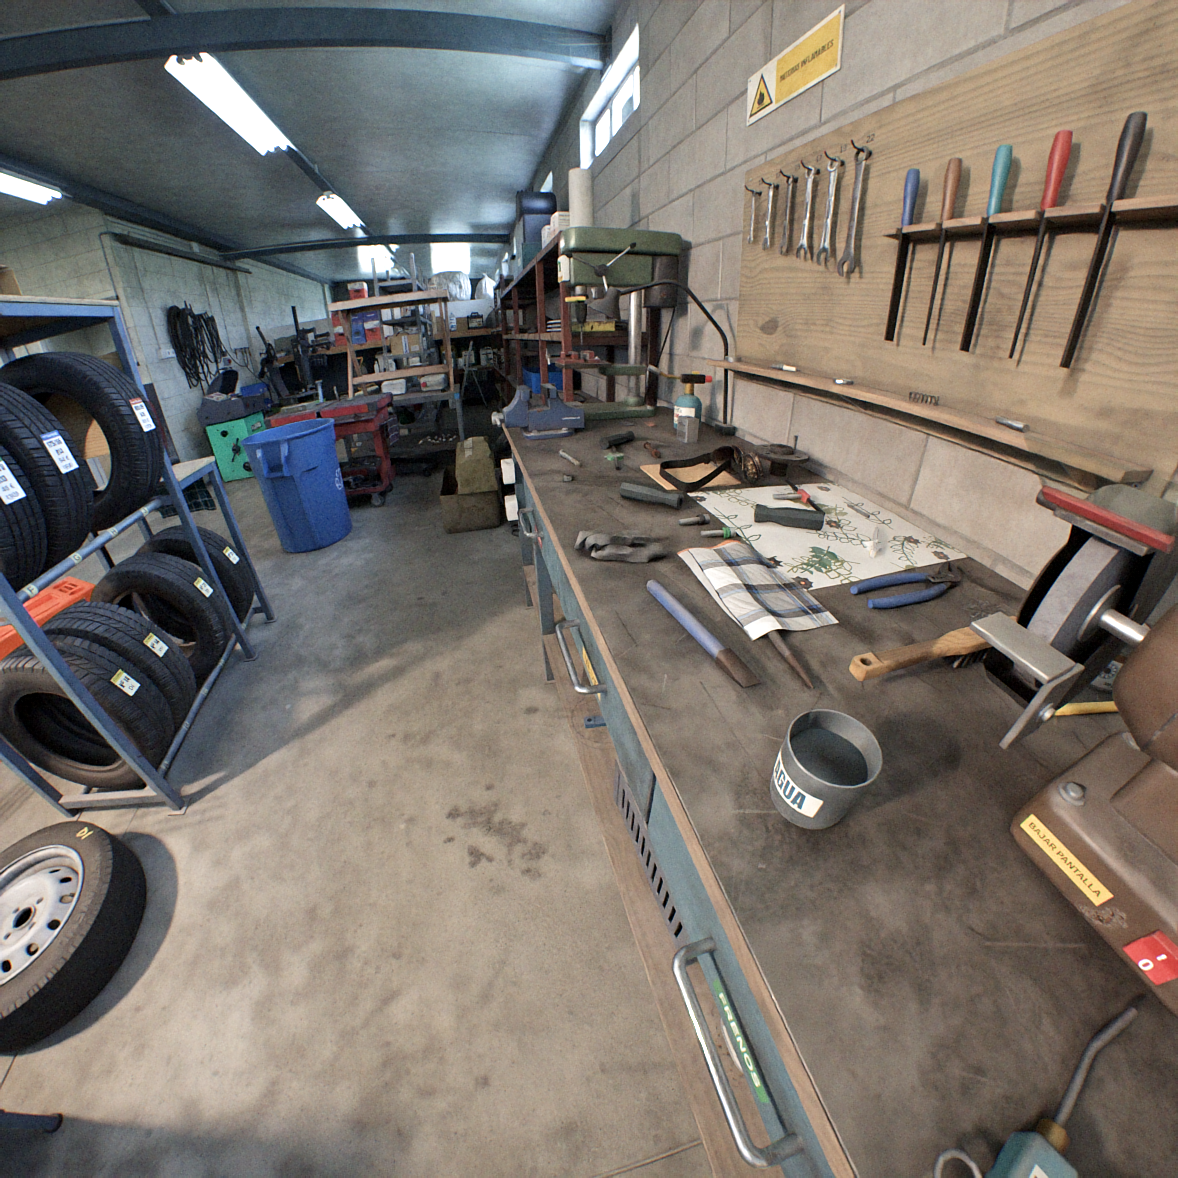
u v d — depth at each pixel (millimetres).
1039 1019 156
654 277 1350
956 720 357
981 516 613
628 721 490
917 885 239
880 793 305
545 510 813
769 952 219
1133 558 212
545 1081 642
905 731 355
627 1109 597
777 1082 212
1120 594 228
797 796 276
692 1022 257
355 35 1232
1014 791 284
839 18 543
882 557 639
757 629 484
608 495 872
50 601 1353
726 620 515
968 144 439
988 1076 142
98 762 1112
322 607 2124
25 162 1697
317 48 1437
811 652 459
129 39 985
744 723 382
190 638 1717
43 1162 388
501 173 3335
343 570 2454
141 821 1053
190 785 1191
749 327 1111
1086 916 189
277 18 1115
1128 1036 135
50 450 766
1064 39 283
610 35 1408
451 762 1351
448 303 6802
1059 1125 111
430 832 1137
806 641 476
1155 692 174
